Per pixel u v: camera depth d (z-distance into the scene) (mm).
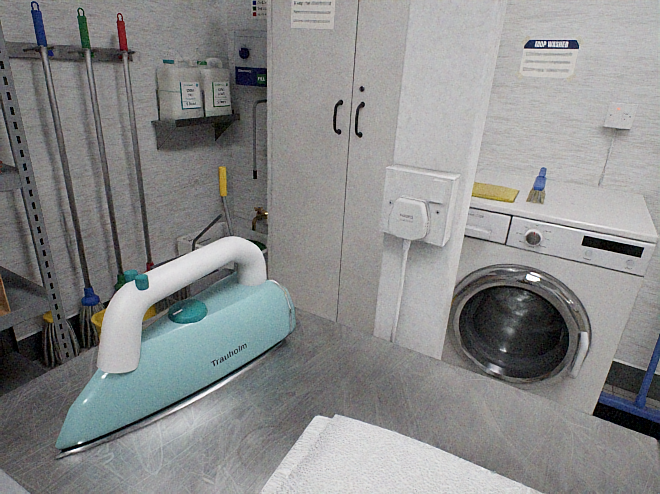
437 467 347
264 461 394
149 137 2082
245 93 2412
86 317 1879
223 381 479
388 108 1558
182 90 1998
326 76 1641
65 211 1817
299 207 1901
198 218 2492
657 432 1593
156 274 419
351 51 1561
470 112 498
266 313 522
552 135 1720
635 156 1605
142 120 2028
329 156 1744
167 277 423
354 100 1614
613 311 1300
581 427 453
